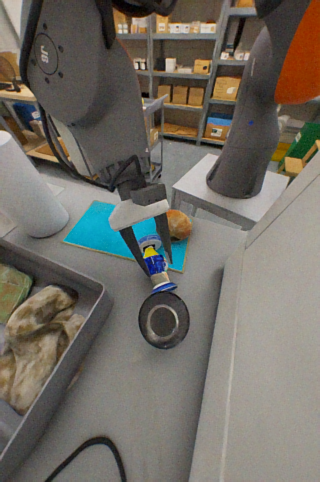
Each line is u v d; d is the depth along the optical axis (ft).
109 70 0.533
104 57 0.502
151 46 6.624
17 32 7.042
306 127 6.000
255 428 0.372
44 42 0.457
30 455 0.677
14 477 0.643
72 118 0.577
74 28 0.439
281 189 2.057
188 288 1.120
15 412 0.744
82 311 1.015
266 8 0.887
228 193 1.927
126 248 1.317
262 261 0.614
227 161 1.777
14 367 0.837
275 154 7.730
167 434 0.712
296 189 0.568
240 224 1.869
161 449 0.686
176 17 6.660
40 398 0.571
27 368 0.776
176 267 1.209
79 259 1.266
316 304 0.325
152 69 7.186
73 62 0.473
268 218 0.718
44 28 0.440
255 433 0.367
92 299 1.061
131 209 0.861
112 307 1.043
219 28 5.608
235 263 0.930
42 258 0.947
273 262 0.536
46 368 0.770
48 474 0.647
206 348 0.906
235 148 1.644
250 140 1.531
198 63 6.606
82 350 0.796
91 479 0.640
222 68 7.279
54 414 0.750
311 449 0.249
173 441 0.699
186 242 1.354
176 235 1.272
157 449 0.686
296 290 0.392
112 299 0.990
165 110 9.509
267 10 0.891
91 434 0.712
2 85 5.064
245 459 0.370
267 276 0.543
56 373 0.619
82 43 0.455
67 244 1.357
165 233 1.009
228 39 6.579
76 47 0.458
